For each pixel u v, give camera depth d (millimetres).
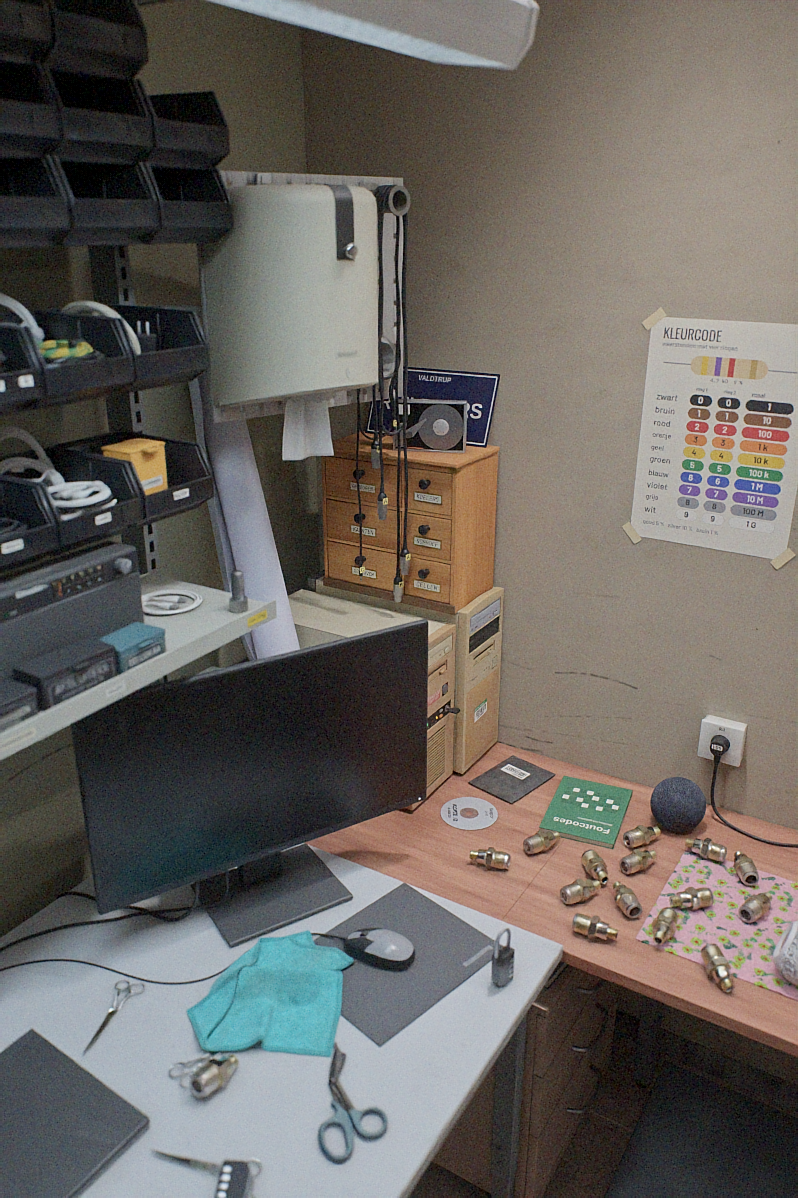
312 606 2061
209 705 1461
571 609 2031
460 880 1768
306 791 1617
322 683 1563
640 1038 2131
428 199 1909
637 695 2012
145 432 1633
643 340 1772
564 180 1756
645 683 1993
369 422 2098
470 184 1853
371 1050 1380
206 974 1521
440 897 1695
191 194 1451
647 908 1694
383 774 1699
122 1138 1221
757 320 1657
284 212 1402
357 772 1664
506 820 1946
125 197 1323
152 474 1457
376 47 1866
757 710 1882
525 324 1884
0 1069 1301
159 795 1464
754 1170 1981
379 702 1641
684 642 1918
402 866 1807
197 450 1498
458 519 1884
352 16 858
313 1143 1240
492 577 2077
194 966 1538
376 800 1709
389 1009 1448
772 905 1696
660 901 1707
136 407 1605
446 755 2051
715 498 1792
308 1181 1190
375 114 1912
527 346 1896
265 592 1860
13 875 1730
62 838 1814
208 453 1876
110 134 1214
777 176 1571
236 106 1828
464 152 1839
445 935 1599
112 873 1463
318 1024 1422
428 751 1973
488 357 1948
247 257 1453
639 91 1641
